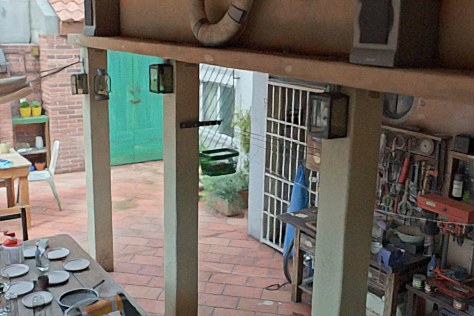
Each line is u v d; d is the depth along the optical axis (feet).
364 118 7.994
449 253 14.249
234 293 17.131
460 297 12.553
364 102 7.925
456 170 13.672
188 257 13.292
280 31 9.635
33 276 12.186
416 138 14.555
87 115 17.042
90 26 15.098
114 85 30.256
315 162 16.931
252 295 17.037
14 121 27.977
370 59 7.017
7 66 26.816
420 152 14.328
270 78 19.686
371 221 8.563
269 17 9.842
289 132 21.140
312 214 16.883
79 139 29.790
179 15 12.495
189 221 13.090
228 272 18.545
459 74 6.166
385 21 6.740
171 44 11.548
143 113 31.574
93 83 16.415
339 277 8.471
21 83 15.980
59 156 29.395
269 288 17.516
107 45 14.121
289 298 16.912
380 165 15.462
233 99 25.795
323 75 7.737
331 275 8.617
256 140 20.689
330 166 8.356
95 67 16.661
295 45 9.352
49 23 27.677
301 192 18.324
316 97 7.891
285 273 16.918
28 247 13.558
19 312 10.698
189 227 13.126
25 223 15.331
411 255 14.073
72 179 28.621
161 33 13.315
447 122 13.859
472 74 6.210
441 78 6.184
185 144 12.588
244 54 9.238
